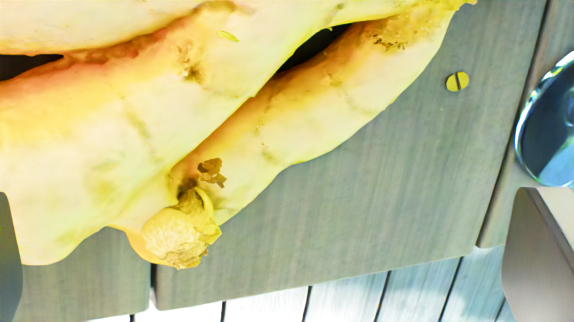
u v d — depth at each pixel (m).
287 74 0.220
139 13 0.175
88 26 0.173
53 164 0.177
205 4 0.179
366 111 0.218
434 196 0.282
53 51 0.179
